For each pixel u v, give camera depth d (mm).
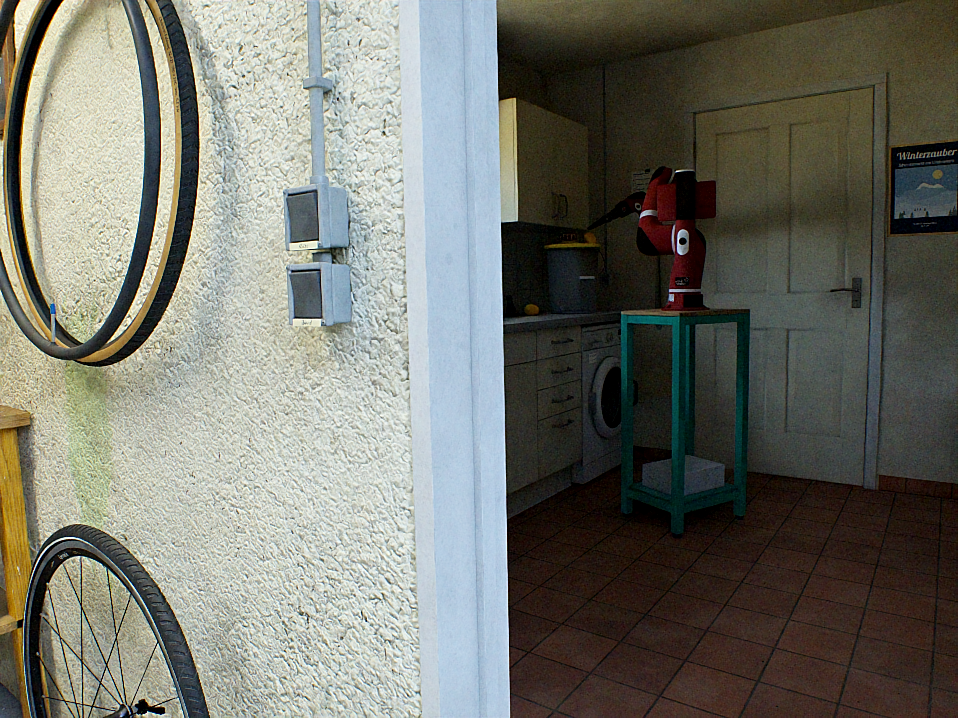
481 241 793
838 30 3240
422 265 734
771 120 3472
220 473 1010
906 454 3245
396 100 740
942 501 3113
